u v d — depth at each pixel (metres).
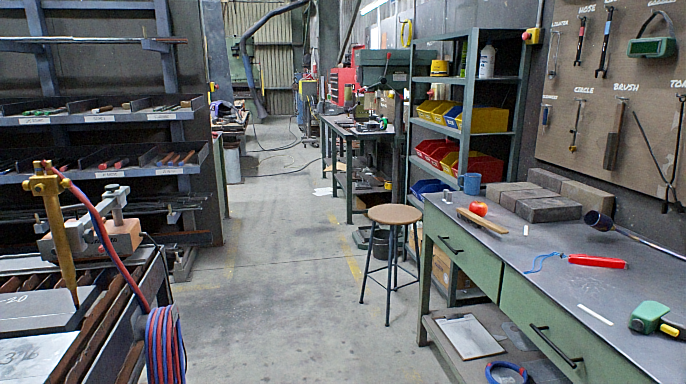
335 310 2.486
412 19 3.490
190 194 3.064
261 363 2.036
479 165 2.131
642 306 0.919
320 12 6.536
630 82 1.403
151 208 2.743
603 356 0.891
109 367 1.013
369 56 2.922
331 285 2.777
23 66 2.738
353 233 3.535
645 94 1.350
